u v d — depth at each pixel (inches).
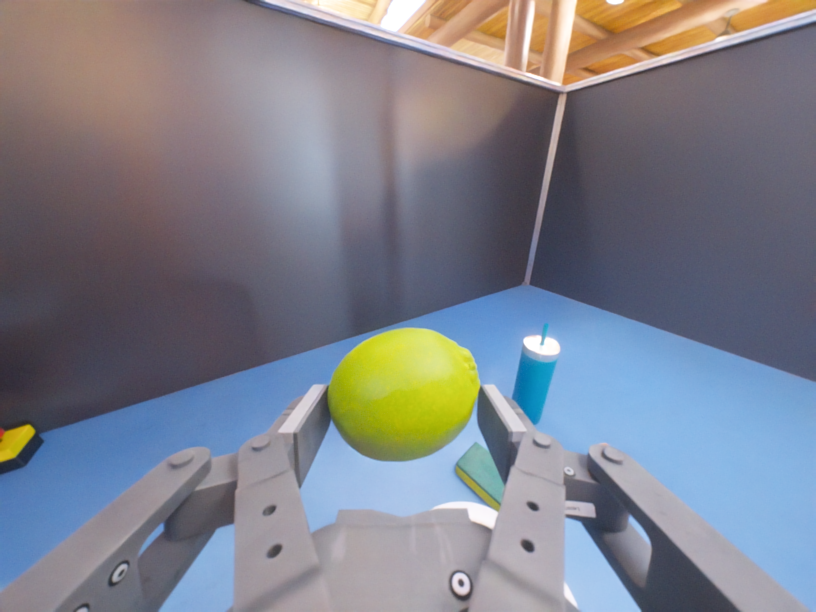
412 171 33.38
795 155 26.34
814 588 14.07
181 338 26.38
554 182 46.98
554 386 28.19
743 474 19.58
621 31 91.14
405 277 38.82
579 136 42.00
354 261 33.51
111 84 18.62
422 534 2.13
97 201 20.21
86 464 20.63
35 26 16.32
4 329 19.99
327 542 2.05
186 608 13.56
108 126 19.21
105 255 21.47
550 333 38.15
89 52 17.68
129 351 24.52
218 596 13.95
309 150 26.53
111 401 25.14
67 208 19.54
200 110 21.43
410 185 33.93
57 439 22.69
